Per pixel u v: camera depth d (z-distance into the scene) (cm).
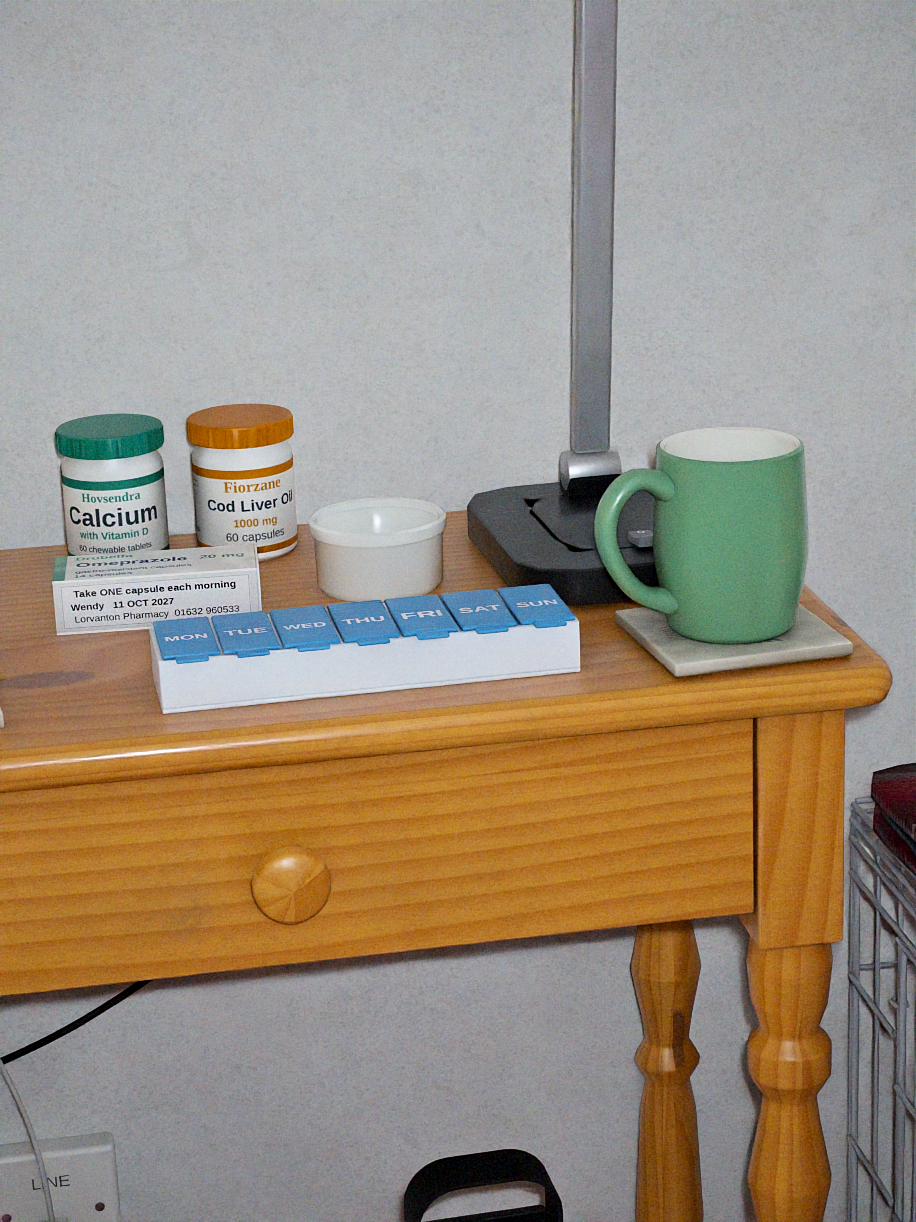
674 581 131.8
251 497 150.3
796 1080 138.7
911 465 168.1
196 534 157.8
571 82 157.0
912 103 161.1
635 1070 177.6
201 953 130.7
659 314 162.2
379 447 161.6
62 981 129.8
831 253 163.0
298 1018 172.0
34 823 127.1
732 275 162.3
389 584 143.1
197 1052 171.5
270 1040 172.2
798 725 132.5
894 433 167.3
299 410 160.0
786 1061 138.4
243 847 129.4
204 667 127.5
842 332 164.7
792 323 163.9
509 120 157.0
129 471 148.7
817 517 168.1
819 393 165.6
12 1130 170.8
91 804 127.3
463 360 160.9
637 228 160.3
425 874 131.6
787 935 136.0
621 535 146.4
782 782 133.3
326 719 126.4
